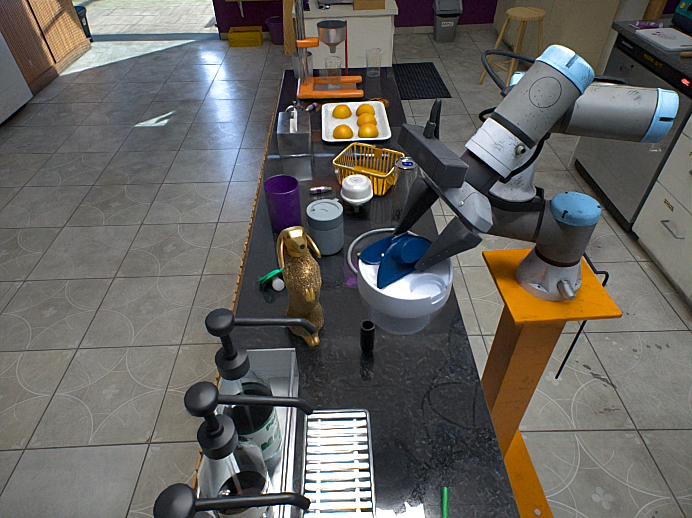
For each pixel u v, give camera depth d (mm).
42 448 1758
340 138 1525
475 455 732
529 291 985
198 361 2029
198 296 2327
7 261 2566
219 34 5452
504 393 1227
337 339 910
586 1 3568
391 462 727
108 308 2282
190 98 4204
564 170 3132
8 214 2899
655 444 1711
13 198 3033
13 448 1762
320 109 1721
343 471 717
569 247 895
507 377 1176
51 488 1648
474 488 696
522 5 4458
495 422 1329
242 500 380
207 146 3516
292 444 748
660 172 2304
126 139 3629
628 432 1747
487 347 2047
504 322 1144
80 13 5160
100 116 3949
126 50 5238
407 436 758
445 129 3631
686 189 2108
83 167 3316
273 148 1504
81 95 4293
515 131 513
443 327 926
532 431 1755
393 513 672
